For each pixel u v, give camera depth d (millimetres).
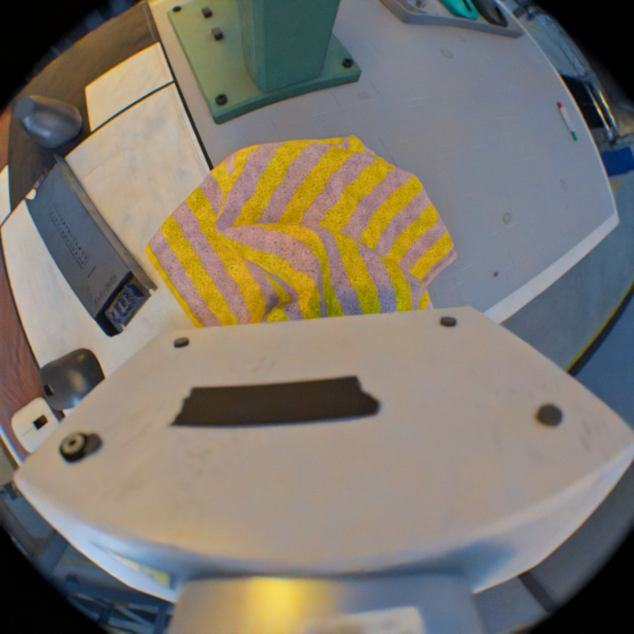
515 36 209
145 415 51
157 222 205
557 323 1357
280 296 191
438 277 248
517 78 229
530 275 266
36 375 199
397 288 190
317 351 77
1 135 134
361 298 180
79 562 1143
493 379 54
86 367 196
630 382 918
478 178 240
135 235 203
